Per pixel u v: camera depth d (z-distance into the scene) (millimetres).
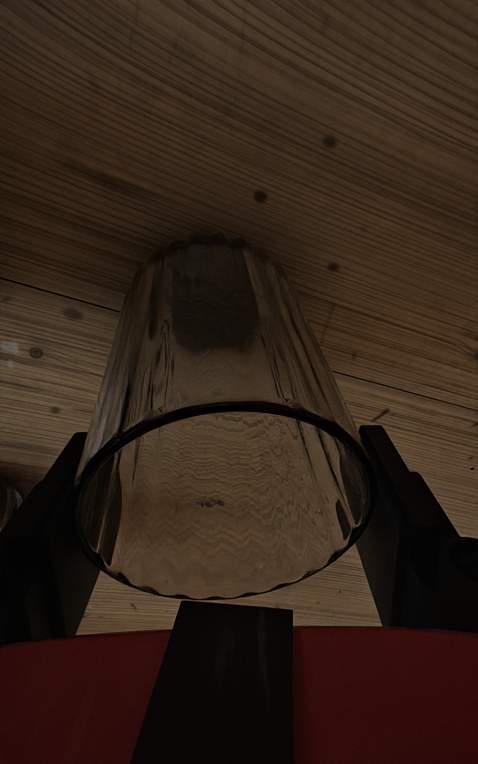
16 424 204
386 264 177
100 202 153
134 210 155
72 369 190
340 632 52
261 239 166
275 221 162
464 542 84
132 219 157
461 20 138
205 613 53
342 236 168
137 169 148
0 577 79
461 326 199
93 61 132
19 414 201
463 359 210
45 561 89
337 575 310
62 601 94
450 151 156
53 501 94
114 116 139
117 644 51
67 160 145
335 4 131
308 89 141
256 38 133
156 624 321
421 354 205
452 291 188
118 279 169
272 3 130
